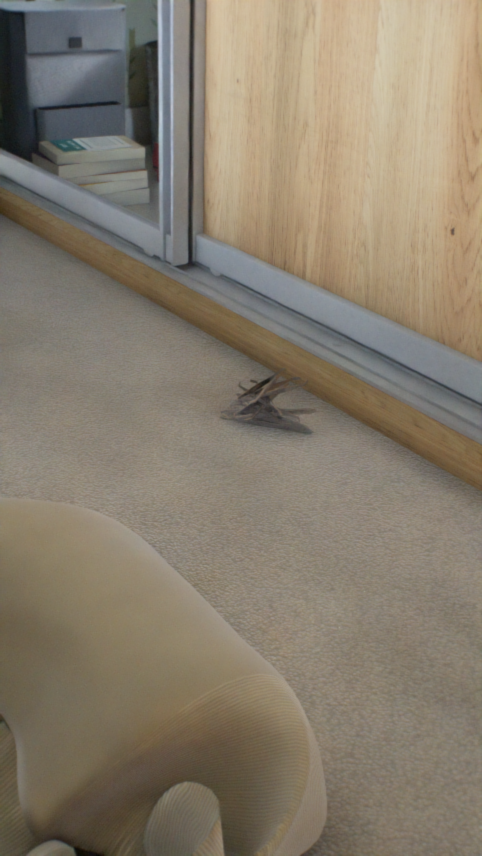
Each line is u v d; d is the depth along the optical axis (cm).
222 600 109.9
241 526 122.2
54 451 136.4
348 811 85.9
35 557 80.6
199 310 171.8
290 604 109.6
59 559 80.2
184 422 144.4
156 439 140.0
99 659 73.6
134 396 151.0
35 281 190.5
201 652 72.0
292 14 146.6
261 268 164.5
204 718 70.4
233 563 115.8
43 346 165.5
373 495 129.0
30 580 79.4
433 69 128.8
